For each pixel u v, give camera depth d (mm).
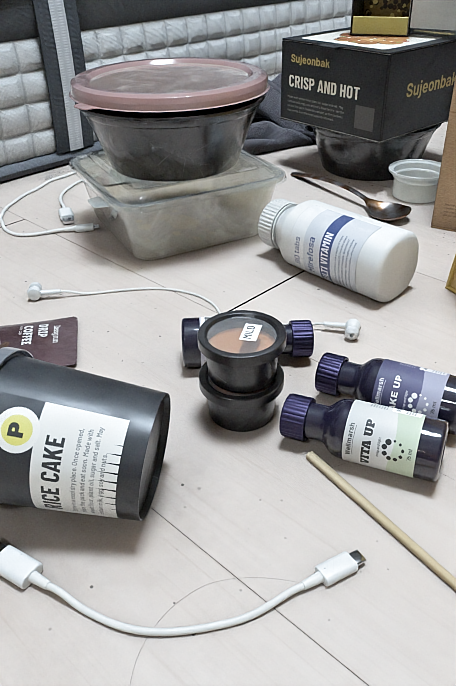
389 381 416
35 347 506
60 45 833
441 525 358
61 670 293
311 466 399
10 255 667
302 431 399
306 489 383
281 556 343
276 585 328
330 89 771
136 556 345
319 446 414
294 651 298
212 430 429
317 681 286
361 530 356
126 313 562
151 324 545
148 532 358
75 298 587
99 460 323
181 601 321
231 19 1037
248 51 1087
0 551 342
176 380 477
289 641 302
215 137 593
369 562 338
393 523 354
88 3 851
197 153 598
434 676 287
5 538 357
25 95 836
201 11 994
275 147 942
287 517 365
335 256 562
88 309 569
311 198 785
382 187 811
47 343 511
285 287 595
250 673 290
